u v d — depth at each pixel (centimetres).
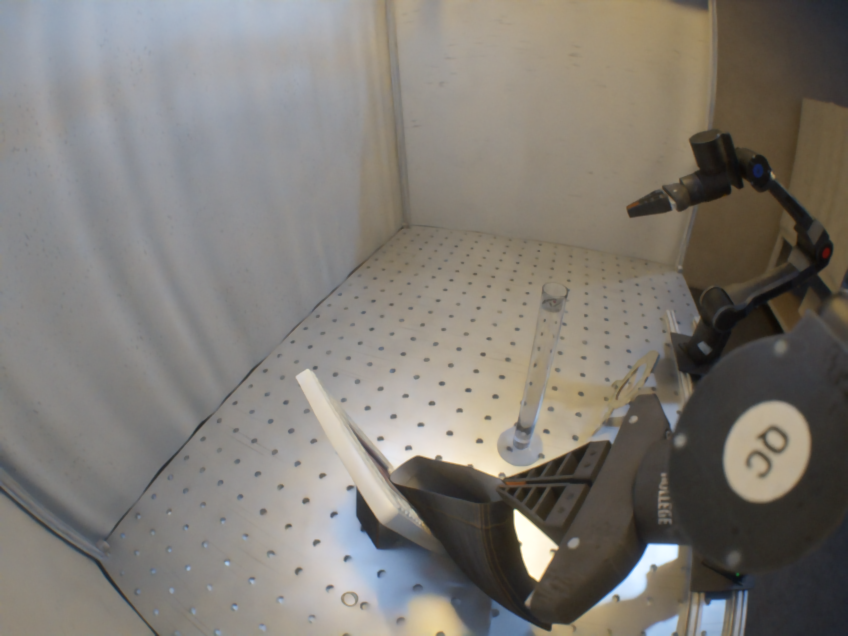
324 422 31.0
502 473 50.5
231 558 39.0
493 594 24.3
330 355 75.0
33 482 25.6
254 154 60.6
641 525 11.4
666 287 87.5
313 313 88.3
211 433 58.2
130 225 40.6
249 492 48.6
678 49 60.5
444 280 96.7
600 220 101.1
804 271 40.4
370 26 80.9
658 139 78.7
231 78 49.5
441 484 39.4
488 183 110.1
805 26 72.9
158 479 48.8
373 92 92.2
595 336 73.7
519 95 89.0
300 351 76.6
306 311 86.5
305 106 69.2
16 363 25.0
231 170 56.6
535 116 91.1
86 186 32.2
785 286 44.2
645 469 12.4
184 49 38.2
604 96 79.2
